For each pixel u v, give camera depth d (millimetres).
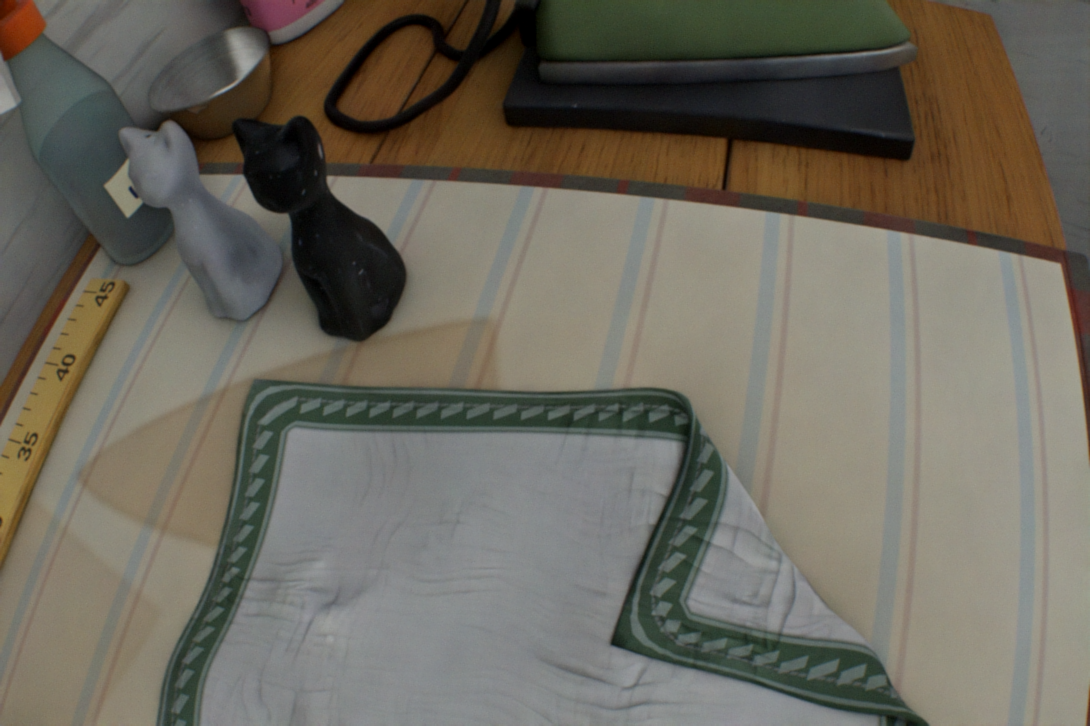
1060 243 316
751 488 272
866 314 303
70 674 268
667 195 358
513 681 247
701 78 382
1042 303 290
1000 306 293
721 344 307
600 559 266
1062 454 252
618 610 255
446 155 410
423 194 382
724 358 303
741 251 331
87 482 321
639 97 386
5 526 306
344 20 521
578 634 253
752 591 243
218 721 248
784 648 232
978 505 250
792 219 336
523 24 381
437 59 466
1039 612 222
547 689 244
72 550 302
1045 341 280
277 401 318
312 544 286
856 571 247
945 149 361
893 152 356
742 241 334
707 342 308
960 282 303
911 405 277
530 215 361
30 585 295
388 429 308
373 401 316
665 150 386
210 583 282
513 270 345
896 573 244
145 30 461
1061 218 584
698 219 344
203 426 327
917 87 391
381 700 248
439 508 285
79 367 353
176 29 493
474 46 371
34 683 267
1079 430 255
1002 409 268
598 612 256
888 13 351
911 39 418
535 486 282
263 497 299
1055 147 522
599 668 245
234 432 322
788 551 256
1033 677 210
